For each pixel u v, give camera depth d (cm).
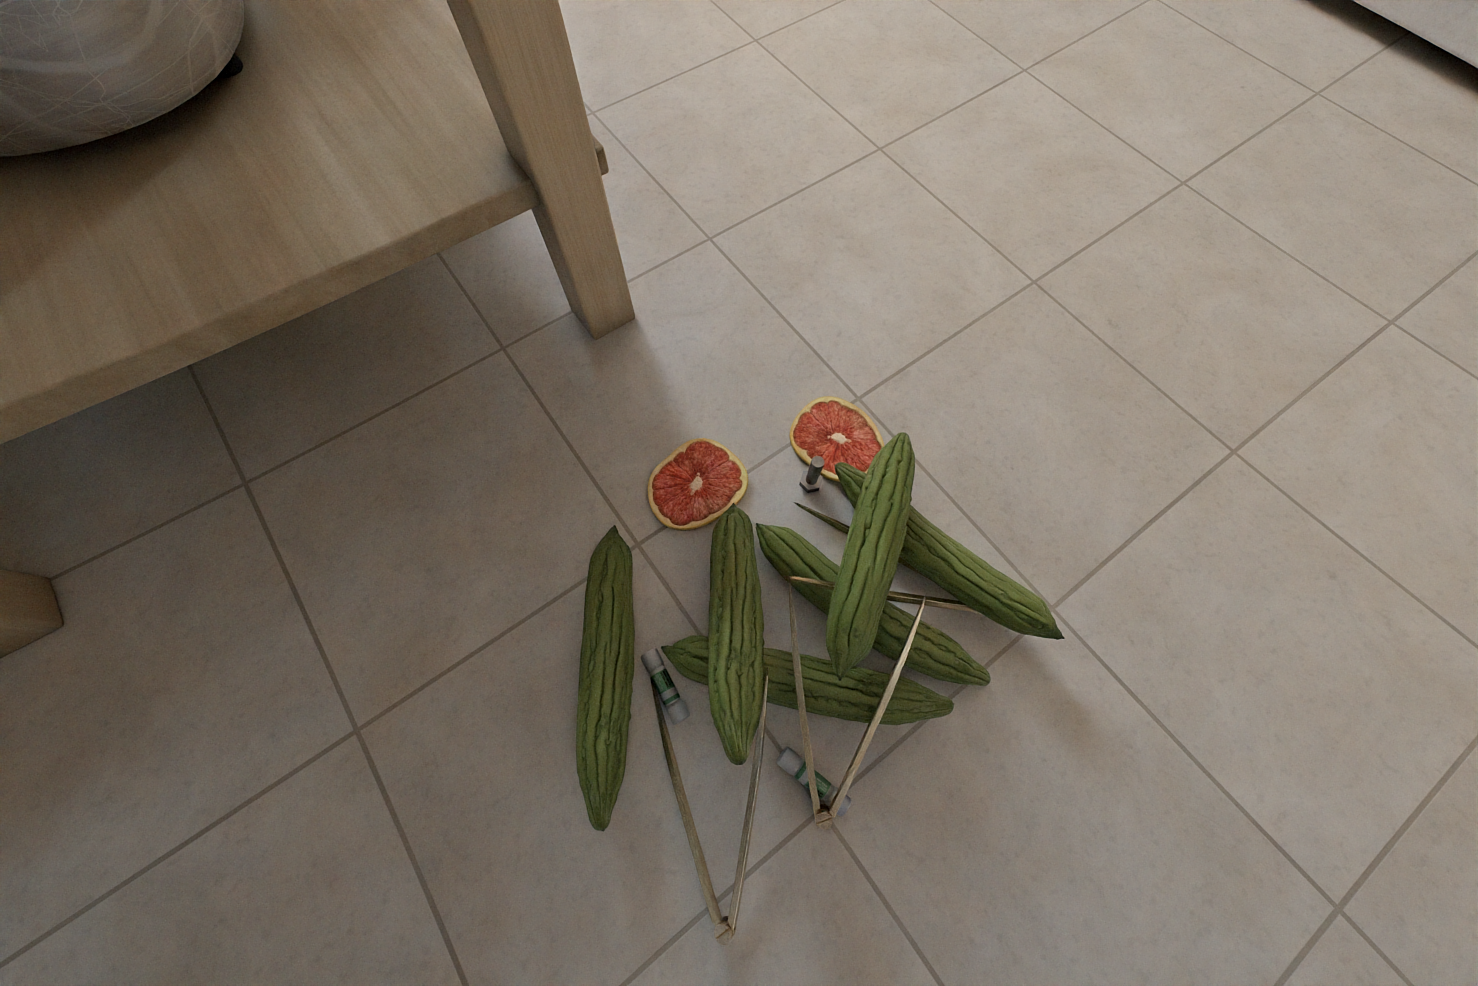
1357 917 35.1
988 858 35.6
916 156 59.7
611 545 39.9
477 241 54.1
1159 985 33.5
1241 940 34.5
